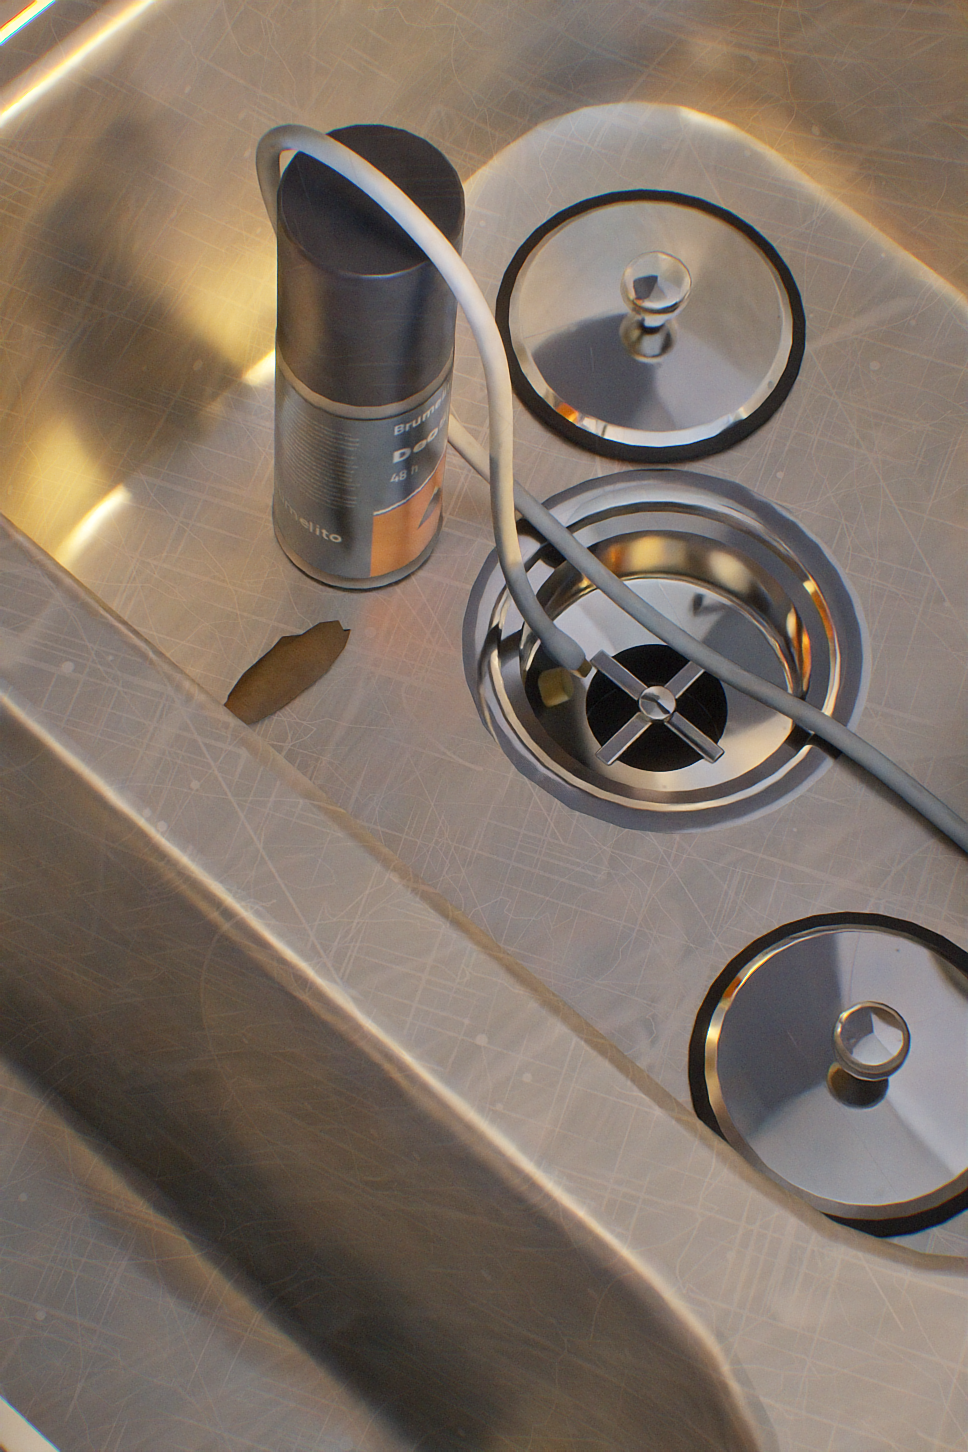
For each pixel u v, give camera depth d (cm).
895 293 103.7
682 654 99.7
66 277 91.4
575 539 100.1
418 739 97.2
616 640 102.9
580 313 102.6
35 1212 90.4
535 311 102.6
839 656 99.0
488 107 103.4
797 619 100.5
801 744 98.3
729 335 102.5
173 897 77.2
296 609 98.7
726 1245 73.0
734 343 102.4
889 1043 90.7
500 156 104.7
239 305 99.2
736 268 103.5
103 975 84.3
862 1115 91.9
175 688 78.2
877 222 103.8
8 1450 75.3
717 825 96.4
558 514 100.6
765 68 103.5
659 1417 76.0
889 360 103.0
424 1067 74.5
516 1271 77.1
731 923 95.1
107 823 77.4
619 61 104.6
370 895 76.2
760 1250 73.0
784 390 102.3
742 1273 72.7
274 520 99.4
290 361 90.6
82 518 98.5
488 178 104.5
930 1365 72.0
